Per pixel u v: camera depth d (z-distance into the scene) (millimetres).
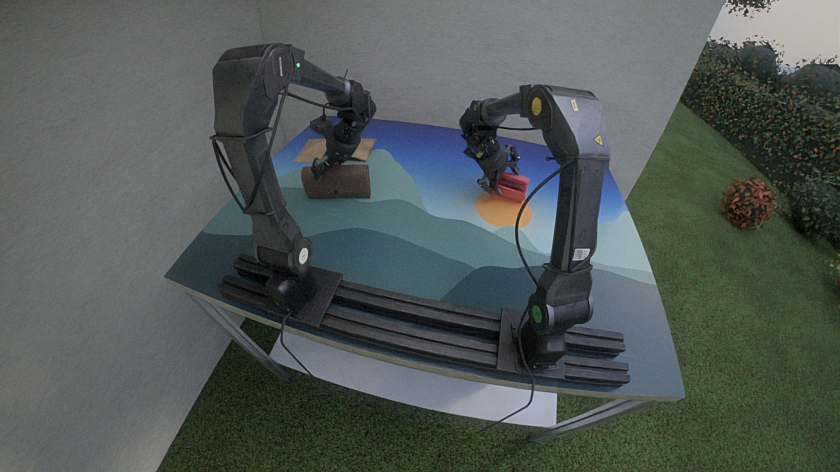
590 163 293
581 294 367
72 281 557
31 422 428
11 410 385
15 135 360
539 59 904
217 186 1117
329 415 1195
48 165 447
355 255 670
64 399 526
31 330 446
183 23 692
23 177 396
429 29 932
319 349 1181
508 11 811
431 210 788
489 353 487
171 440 963
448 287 621
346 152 635
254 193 334
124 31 525
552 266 368
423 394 1076
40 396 459
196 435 1025
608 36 758
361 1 897
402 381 1110
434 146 1034
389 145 1028
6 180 361
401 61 1054
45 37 354
